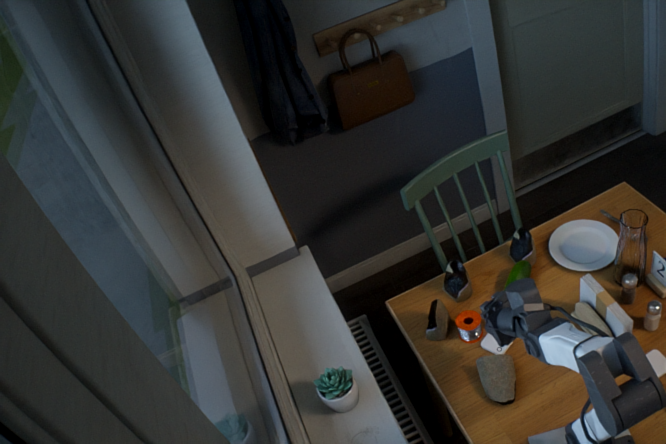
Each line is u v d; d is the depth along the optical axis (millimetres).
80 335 339
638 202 1547
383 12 1972
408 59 2131
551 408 1178
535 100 2562
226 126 1330
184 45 1190
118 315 438
